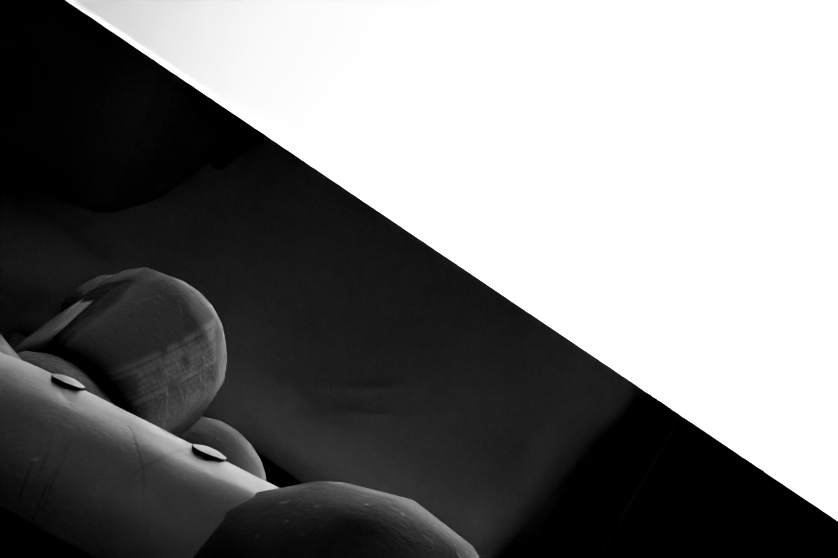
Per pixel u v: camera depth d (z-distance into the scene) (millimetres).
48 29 760
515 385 968
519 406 959
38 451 136
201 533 132
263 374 922
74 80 765
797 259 378
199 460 138
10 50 771
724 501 1283
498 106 394
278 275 969
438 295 995
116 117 769
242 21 412
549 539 1018
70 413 139
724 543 1549
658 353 398
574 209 395
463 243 409
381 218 1021
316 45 406
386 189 412
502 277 408
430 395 946
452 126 400
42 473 135
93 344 187
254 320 943
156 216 970
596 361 998
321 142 415
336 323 959
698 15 369
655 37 374
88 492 134
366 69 403
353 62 404
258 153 1025
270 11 408
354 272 987
